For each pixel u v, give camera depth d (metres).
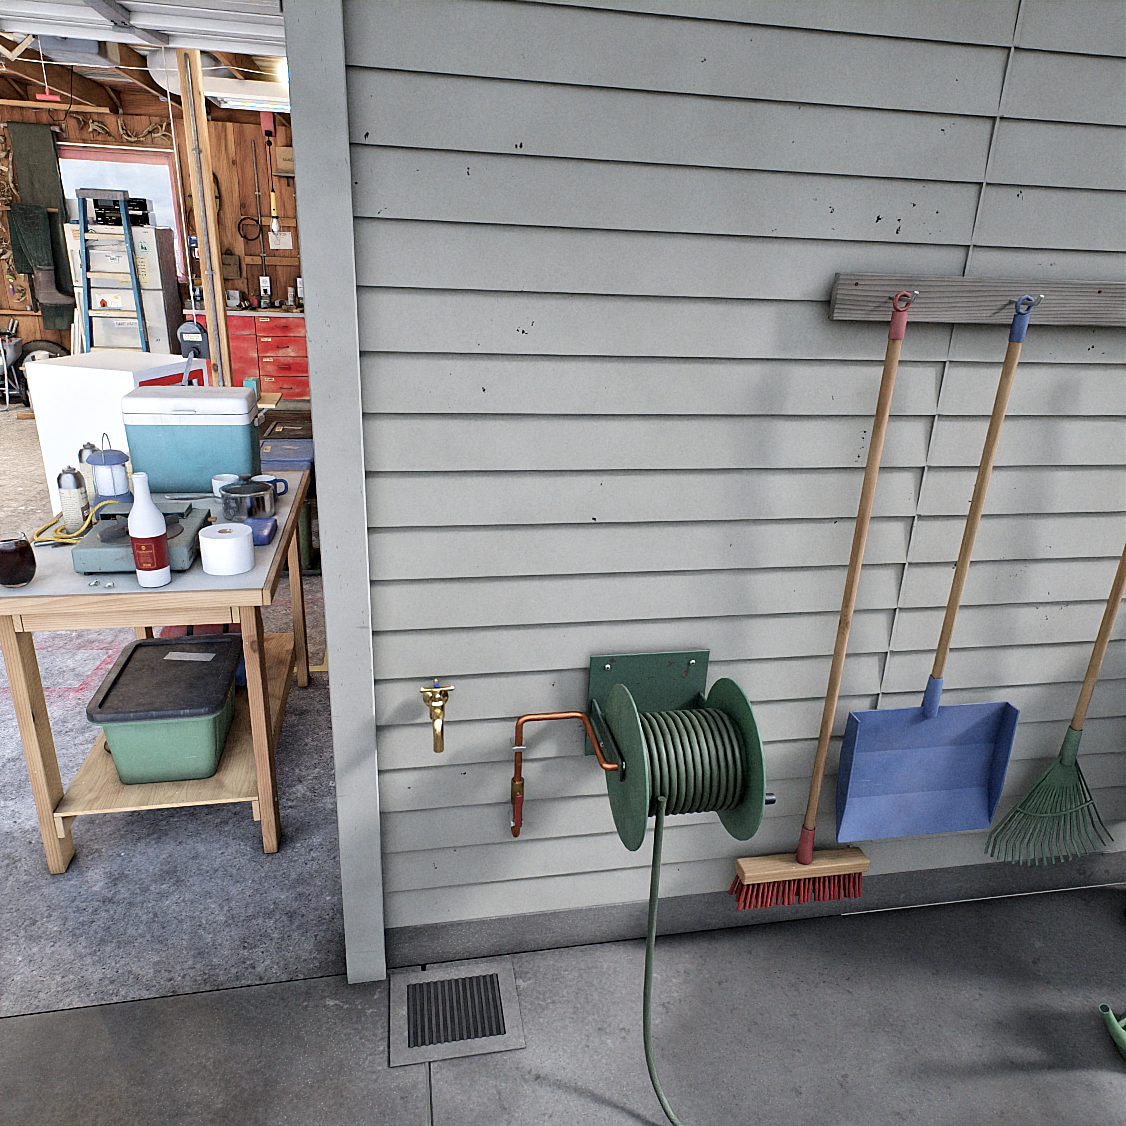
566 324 1.633
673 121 1.540
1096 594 2.116
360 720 1.812
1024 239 1.745
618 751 1.747
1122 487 2.019
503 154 1.509
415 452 1.664
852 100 1.582
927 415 1.857
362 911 1.994
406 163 1.483
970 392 1.851
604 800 2.064
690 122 1.546
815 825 2.222
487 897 2.099
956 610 1.951
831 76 1.563
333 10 1.350
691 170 1.579
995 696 2.181
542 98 1.488
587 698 1.944
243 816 2.625
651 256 1.618
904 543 1.958
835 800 2.200
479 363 1.631
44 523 5.017
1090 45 1.631
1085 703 2.126
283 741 3.013
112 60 3.990
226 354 4.450
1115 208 1.765
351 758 1.841
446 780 1.954
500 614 1.825
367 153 1.467
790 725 2.085
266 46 3.285
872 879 2.319
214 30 2.801
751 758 1.652
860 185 1.648
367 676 1.778
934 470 1.909
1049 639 2.139
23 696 2.168
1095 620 2.150
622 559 1.834
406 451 1.660
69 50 3.776
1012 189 1.710
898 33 1.556
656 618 1.910
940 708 2.060
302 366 8.201
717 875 2.218
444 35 1.424
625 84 1.499
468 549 1.760
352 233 1.471
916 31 1.561
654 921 1.703
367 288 1.545
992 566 2.034
